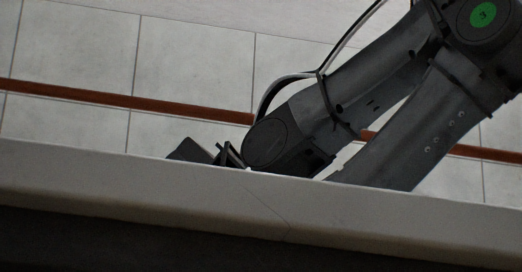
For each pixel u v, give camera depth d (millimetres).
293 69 1717
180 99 1655
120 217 867
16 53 1643
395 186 1192
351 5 1808
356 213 885
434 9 1231
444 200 906
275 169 1278
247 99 1676
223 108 1661
